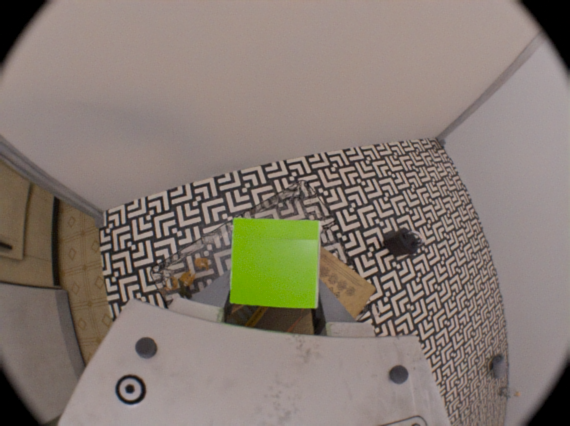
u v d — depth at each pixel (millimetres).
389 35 212
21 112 101
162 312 53
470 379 365
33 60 70
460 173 591
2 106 71
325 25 189
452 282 456
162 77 190
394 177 528
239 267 85
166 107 234
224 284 95
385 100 368
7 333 277
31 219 666
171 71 188
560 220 248
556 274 259
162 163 338
